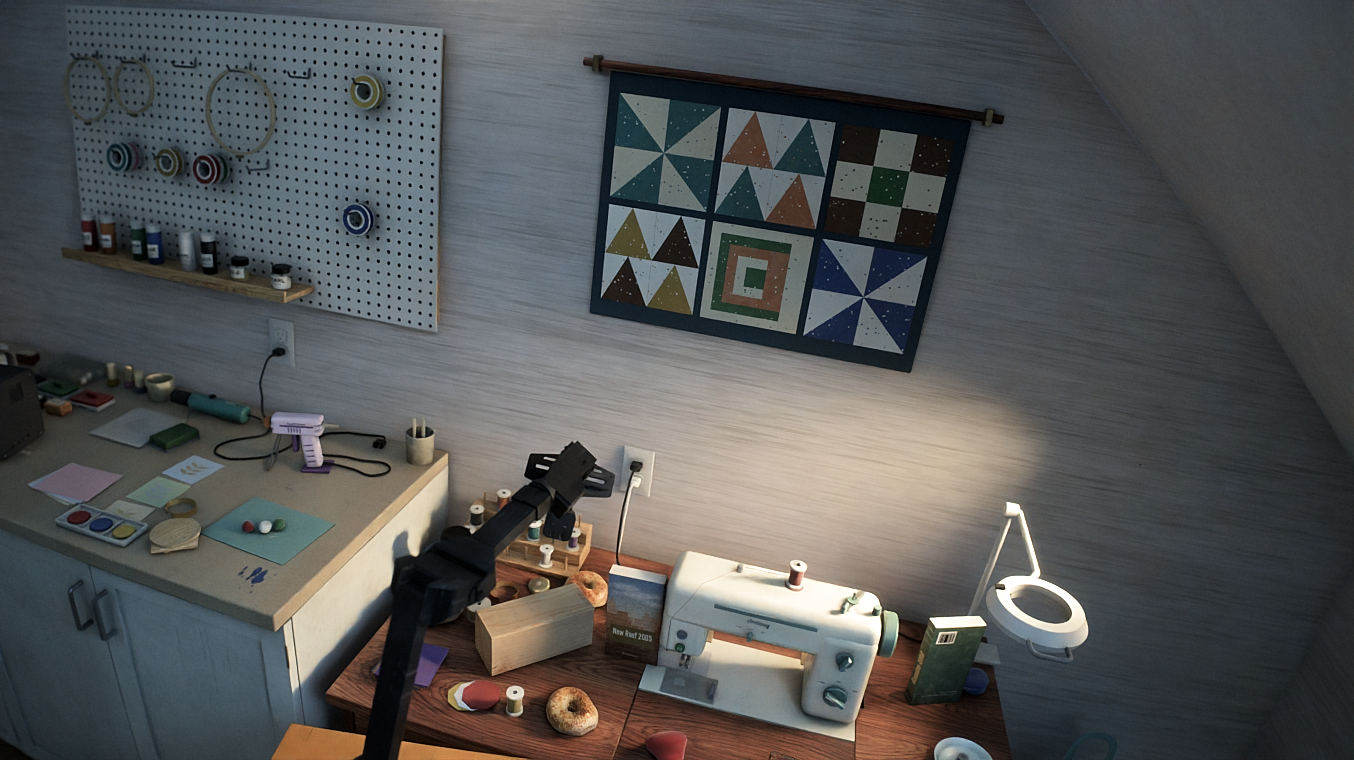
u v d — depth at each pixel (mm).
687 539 1746
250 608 1232
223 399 1886
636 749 1269
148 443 1643
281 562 1348
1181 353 1378
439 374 1746
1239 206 1034
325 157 1590
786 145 1404
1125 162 1297
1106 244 1349
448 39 1489
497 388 1725
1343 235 768
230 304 1815
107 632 1395
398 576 932
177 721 1448
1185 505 1468
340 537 1443
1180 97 950
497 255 1618
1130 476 1475
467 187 1582
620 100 1442
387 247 1627
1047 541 1558
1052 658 1089
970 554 1605
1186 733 1633
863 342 1492
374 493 1595
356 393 1815
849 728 1359
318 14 1529
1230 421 1396
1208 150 994
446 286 1669
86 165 1738
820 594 1359
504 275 1629
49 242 1890
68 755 1624
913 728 1375
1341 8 497
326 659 1410
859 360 1506
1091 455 1479
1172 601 1539
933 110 1318
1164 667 1592
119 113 1670
